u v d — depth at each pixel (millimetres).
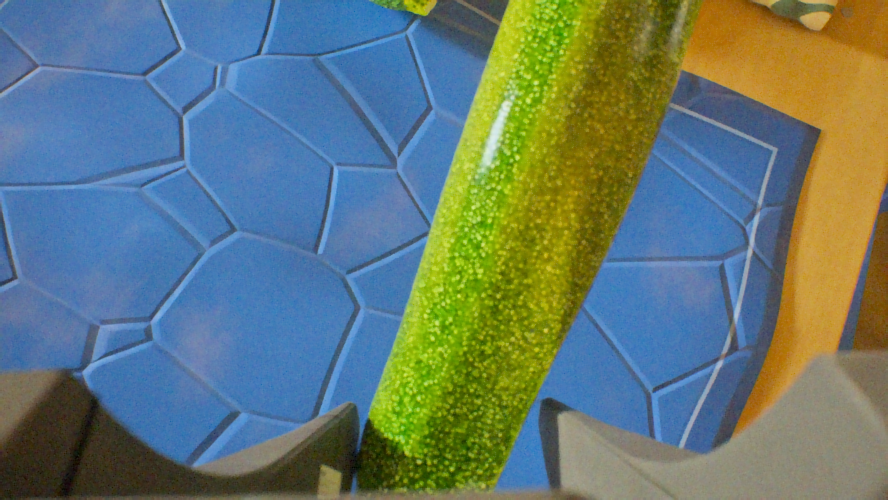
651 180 306
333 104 316
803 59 327
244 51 325
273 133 313
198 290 289
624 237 296
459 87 320
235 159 309
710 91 319
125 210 297
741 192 303
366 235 297
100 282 291
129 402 275
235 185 303
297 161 309
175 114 317
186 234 293
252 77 319
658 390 274
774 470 50
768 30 332
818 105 319
